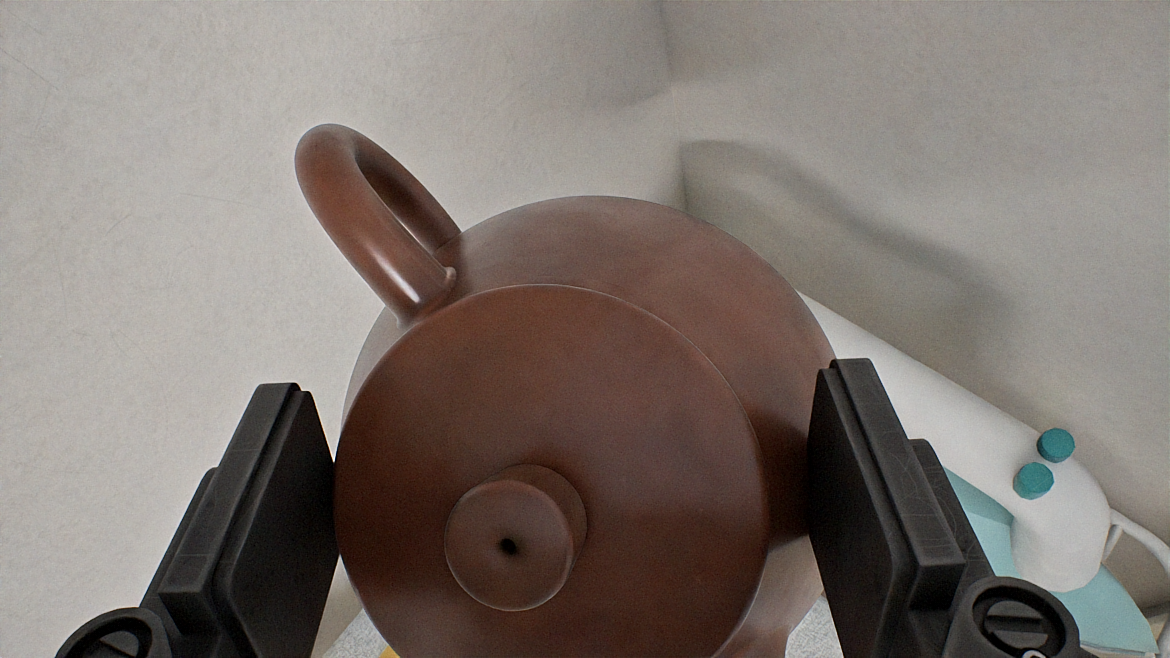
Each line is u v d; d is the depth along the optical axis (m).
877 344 0.333
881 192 0.433
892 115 0.381
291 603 0.113
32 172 0.229
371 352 0.145
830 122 0.416
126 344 0.286
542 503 0.106
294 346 0.355
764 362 0.130
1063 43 0.291
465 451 0.123
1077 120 0.313
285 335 0.347
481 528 0.107
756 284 0.142
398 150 0.340
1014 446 0.307
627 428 0.119
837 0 0.348
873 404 0.112
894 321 0.533
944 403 0.317
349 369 0.394
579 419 0.120
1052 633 0.087
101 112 0.236
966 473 0.317
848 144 0.420
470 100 0.358
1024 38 0.300
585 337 0.120
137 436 0.312
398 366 0.126
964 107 0.347
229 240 0.297
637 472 0.119
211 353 0.319
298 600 0.116
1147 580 0.579
